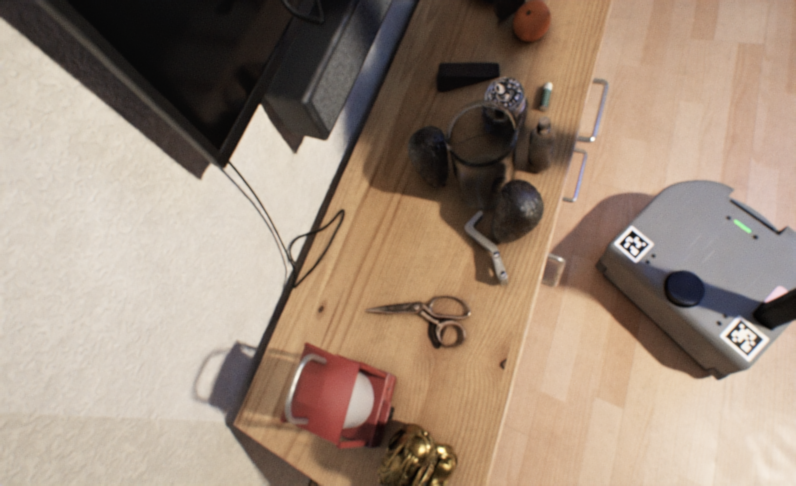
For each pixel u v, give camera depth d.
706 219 0.880
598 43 0.699
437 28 0.825
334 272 0.677
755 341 0.774
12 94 0.322
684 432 0.879
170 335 0.520
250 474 0.768
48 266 0.374
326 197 0.783
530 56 0.731
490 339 0.564
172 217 0.481
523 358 1.028
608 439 0.913
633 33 1.300
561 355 1.005
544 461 0.932
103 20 0.306
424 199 0.681
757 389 0.871
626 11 1.340
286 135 0.634
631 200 1.101
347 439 0.569
